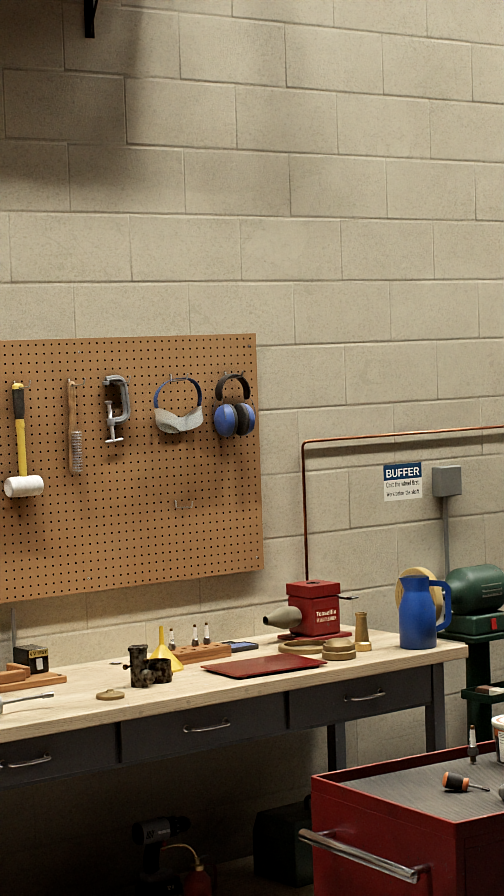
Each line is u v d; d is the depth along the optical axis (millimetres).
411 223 5818
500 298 6072
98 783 5136
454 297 5942
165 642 5266
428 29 5842
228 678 4769
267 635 5465
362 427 5711
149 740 4559
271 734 4817
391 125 5754
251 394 5407
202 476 5303
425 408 5875
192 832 5343
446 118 5900
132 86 5148
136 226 5169
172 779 5294
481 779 3544
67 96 5018
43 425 4968
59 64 4999
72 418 4999
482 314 6022
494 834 3192
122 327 5148
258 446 5428
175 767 5299
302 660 4926
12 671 4716
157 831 5019
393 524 5804
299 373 5549
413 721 5877
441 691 5179
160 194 5217
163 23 5208
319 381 5599
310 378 5576
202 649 5051
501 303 6076
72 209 5037
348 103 5643
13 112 4914
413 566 5860
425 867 3201
